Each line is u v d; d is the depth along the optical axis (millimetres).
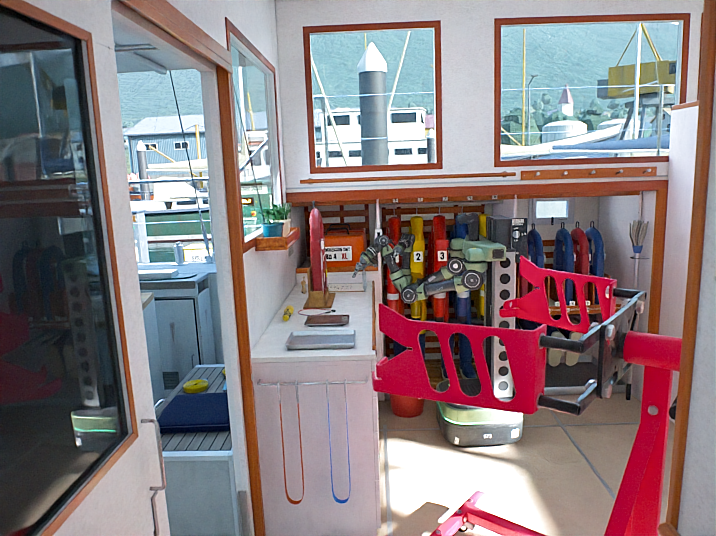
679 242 3238
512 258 3055
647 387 1548
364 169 3378
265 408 2302
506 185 3368
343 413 2297
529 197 3588
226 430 2525
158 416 2716
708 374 918
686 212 3152
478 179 3379
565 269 3753
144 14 1194
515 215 3613
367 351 2284
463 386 3431
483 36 3222
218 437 2478
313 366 2261
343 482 2357
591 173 3293
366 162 8077
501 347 3150
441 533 2240
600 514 2515
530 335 1378
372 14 3214
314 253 2984
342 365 2257
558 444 3171
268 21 2991
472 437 3123
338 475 2352
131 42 2631
